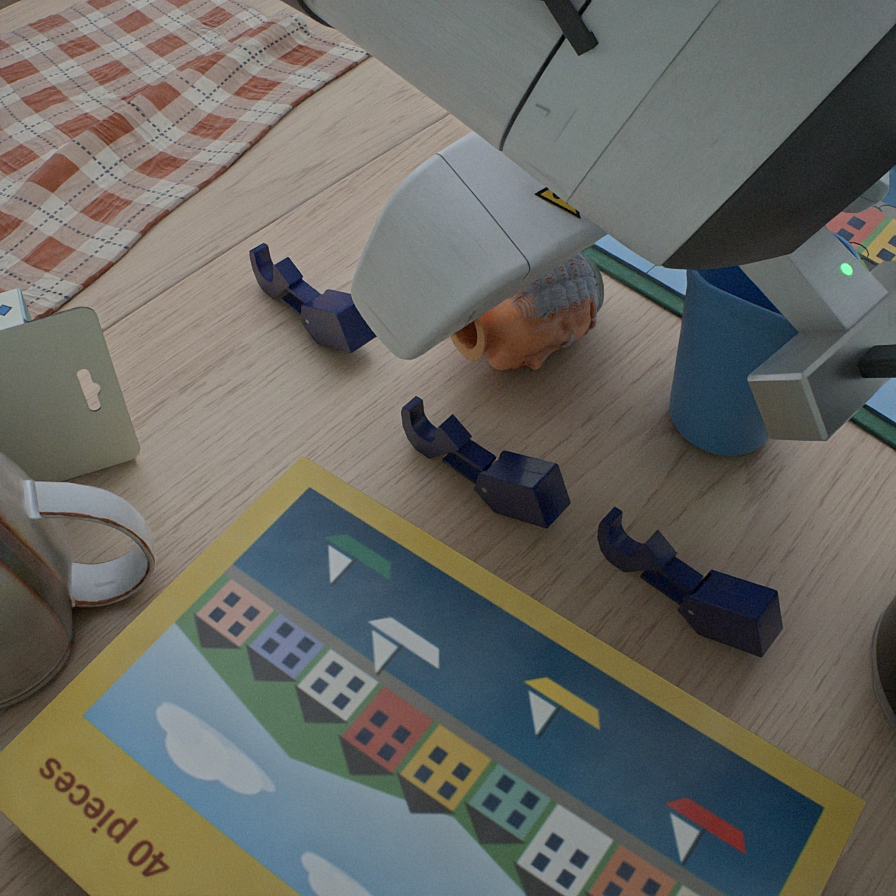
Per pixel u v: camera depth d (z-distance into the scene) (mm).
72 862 294
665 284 516
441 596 356
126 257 532
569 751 321
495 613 352
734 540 426
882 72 176
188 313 503
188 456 447
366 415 464
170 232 545
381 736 323
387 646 343
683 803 310
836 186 192
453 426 428
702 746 322
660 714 329
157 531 422
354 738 322
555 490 410
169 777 312
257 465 445
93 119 610
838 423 313
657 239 209
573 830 305
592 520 431
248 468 444
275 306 507
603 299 481
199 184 567
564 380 480
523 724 326
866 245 542
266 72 641
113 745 318
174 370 479
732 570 416
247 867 295
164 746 318
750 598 374
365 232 543
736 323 382
